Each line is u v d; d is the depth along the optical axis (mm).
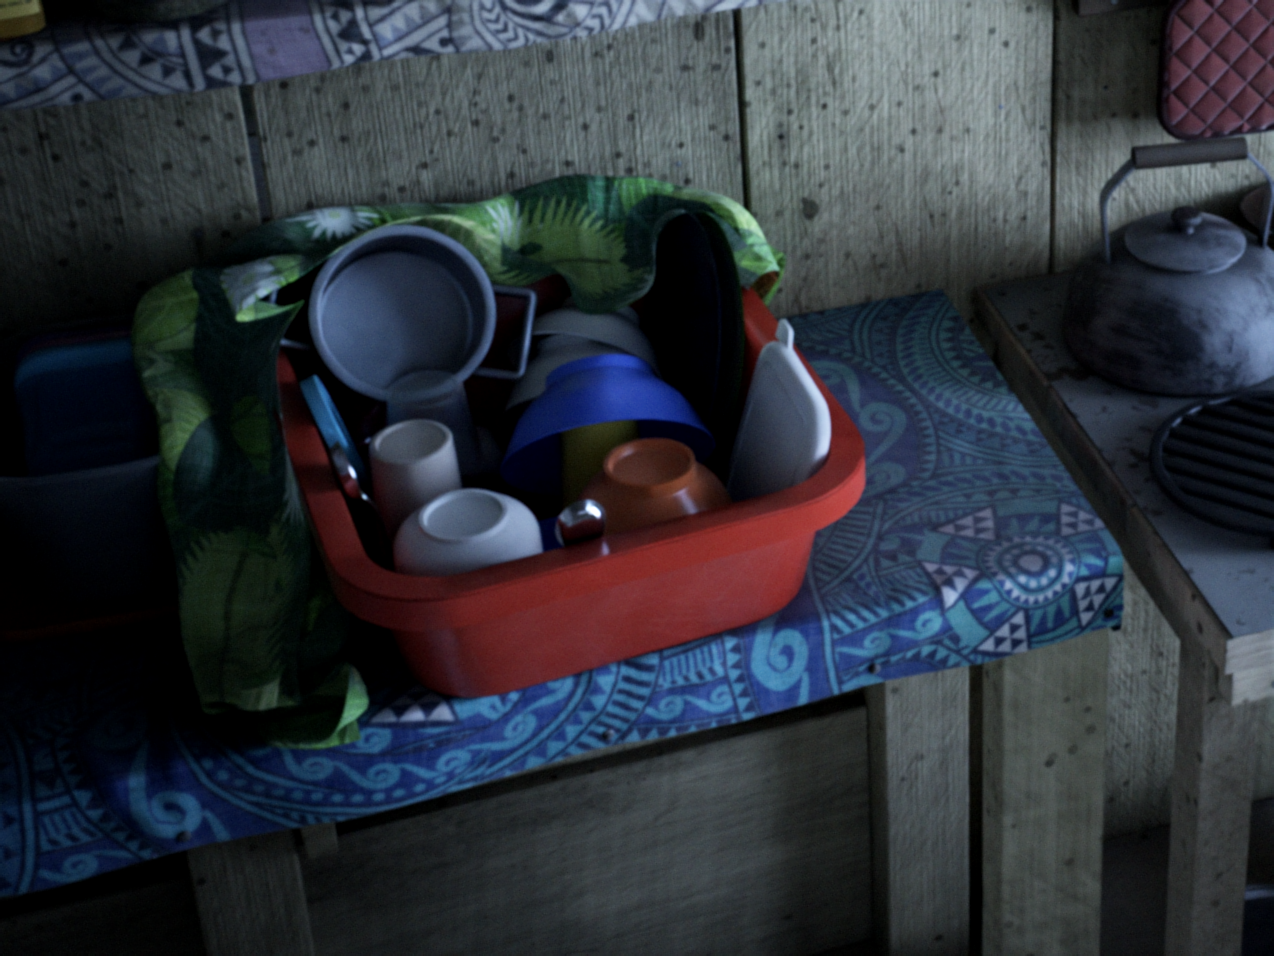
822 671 1619
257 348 1645
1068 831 1790
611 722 1570
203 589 1525
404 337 1746
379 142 1757
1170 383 1847
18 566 1639
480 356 1700
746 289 1758
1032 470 1763
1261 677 1660
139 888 1957
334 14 1580
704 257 1708
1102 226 1871
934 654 1650
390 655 1559
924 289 1998
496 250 1745
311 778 1502
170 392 1586
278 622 1508
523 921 2126
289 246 1674
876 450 1783
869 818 2226
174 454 1548
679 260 1774
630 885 2154
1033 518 1707
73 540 1666
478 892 2092
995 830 1782
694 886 2184
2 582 1623
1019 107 1949
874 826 2219
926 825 2186
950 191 1962
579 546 1471
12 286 1706
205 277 1640
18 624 1583
